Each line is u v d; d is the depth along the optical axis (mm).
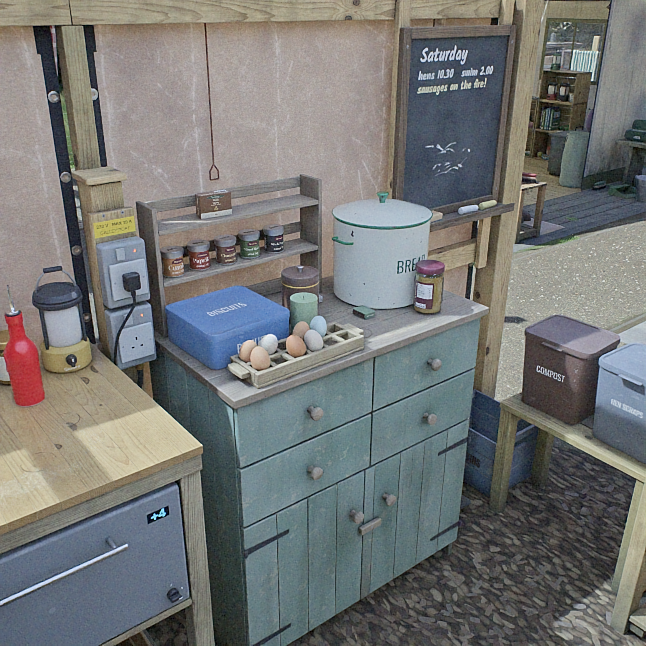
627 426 2062
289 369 1579
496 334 2780
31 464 1287
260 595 1782
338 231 1917
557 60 7677
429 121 2183
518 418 2403
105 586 1324
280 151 1985
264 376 1538
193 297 1777
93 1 1498
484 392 2867
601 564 2306
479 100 2290
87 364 1626
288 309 1833
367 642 2022
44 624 1266
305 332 1660
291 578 1837
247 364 1566
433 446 2039
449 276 2638
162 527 1362
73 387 1542
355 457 1832
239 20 1718
